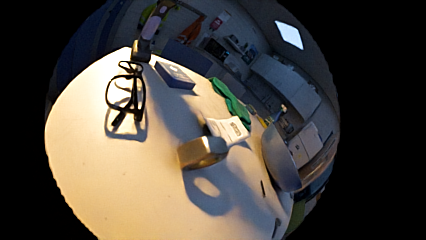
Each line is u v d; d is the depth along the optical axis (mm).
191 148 63
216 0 705
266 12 468
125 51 180
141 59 167
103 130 59
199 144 62
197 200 66
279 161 133
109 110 72
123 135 69
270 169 156
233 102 297
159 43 1375
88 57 458
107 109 71
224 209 68
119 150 59
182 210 54
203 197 70
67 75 254
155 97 125
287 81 1285
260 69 1898
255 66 2026
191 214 54
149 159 70
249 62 2055
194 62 641
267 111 1542
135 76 96
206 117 166
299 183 81
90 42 331
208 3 785
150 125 92
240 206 78
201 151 59
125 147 64
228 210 69
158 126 98
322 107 601
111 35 737
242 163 137
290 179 101
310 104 822
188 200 63
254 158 174
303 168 819
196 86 249
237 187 97
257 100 1758
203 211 60
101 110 66
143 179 57
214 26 1229
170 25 1125
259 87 2211
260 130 401
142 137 79
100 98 71
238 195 89
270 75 1662
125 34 966
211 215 59
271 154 158
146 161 68
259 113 1694
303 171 733
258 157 190
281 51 1318
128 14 632
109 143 57
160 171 69
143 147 74
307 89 853
